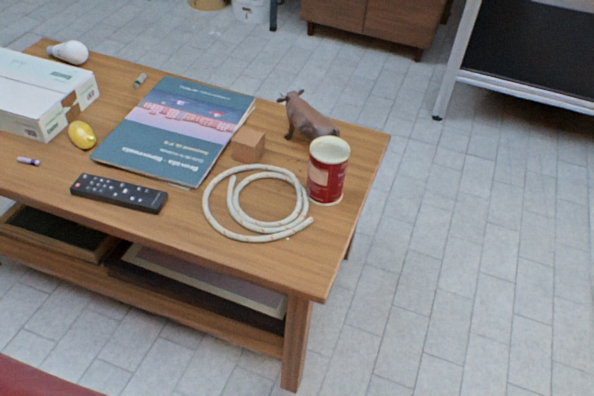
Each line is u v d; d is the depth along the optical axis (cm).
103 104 115.5
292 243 91.6
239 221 93.1
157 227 92.0
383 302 134.1
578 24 201.8
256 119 115.7
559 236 154.8
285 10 243.1
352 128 115.9
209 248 89.5
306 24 235.2
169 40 217.0
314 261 89.1
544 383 121.8
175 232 91.5
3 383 100.5
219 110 114.2
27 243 123.0
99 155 101.2
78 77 111.4
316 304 132.3
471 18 162.0
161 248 91.2
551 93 168.7
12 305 126.2
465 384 120.2
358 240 148.1
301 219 94.4
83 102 112.8
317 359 121.8
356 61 216.1
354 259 143.2
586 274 145.4
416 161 174.2
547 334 131.0
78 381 114.4
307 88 199.8
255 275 86.6
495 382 121.0
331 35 229.8
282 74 205.4
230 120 112.1
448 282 140.1
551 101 170.5
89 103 114.9
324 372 119.7
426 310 133.4
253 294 114.3
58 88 108.2
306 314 92.0
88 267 119.7
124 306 128.1
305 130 103.1
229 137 108.2
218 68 205.0
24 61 114.1
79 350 119.4
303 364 110.9
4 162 100.6
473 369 122.9
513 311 135.1
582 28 199.6
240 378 117.4
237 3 226.7
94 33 216.5
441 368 122.5
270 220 95.0
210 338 123.7
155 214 93.8
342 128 115.7
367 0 204.5
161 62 205.0
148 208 93.1
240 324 112.1
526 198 165.3
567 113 200.2
